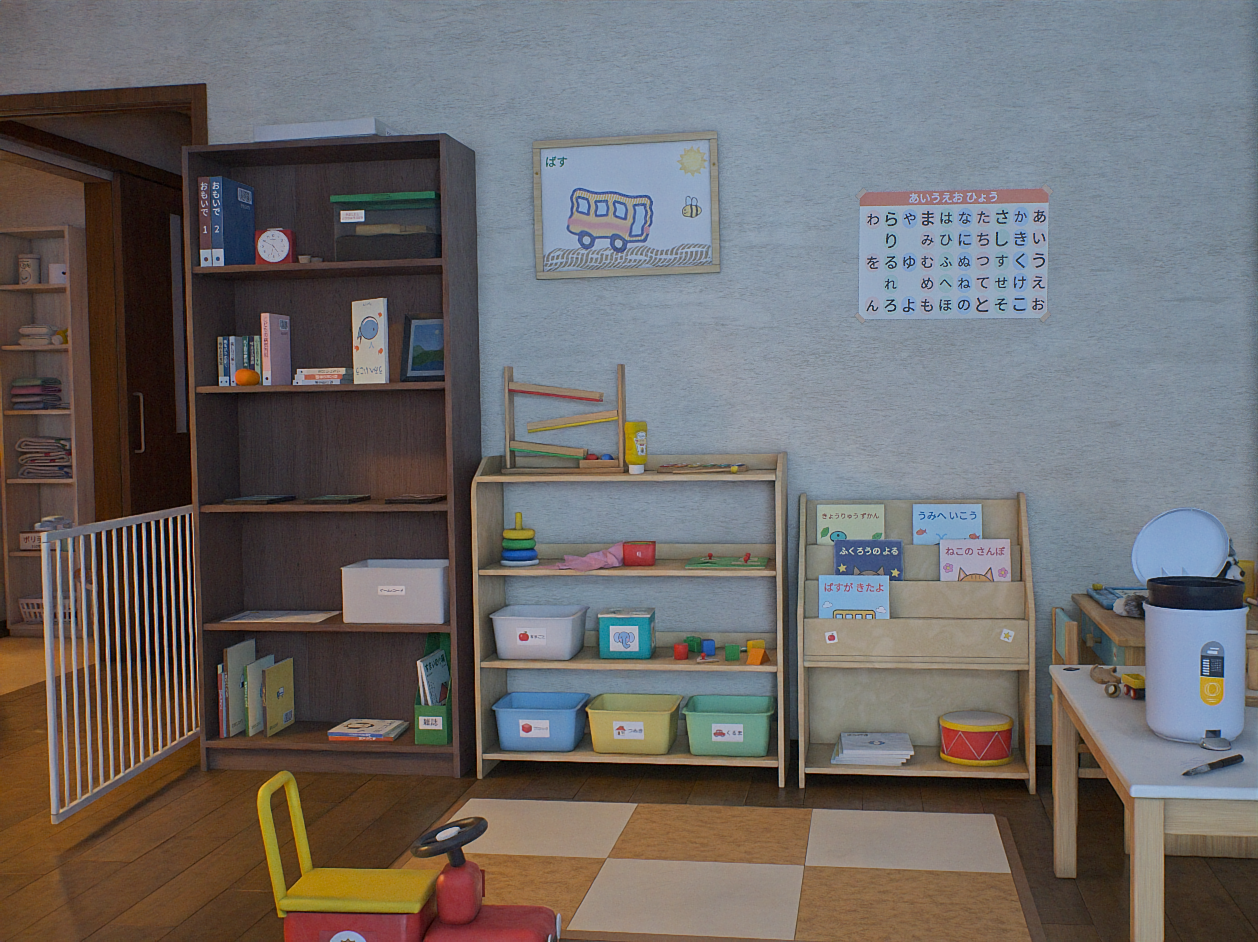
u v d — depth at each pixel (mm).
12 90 4485
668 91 4146
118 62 4422
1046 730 4061
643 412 4206
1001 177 4005
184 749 4430
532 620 4009
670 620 4224
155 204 6183
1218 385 3937
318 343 4336
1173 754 2339
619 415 4077
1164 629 2416
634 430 3988
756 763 3899
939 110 4023
